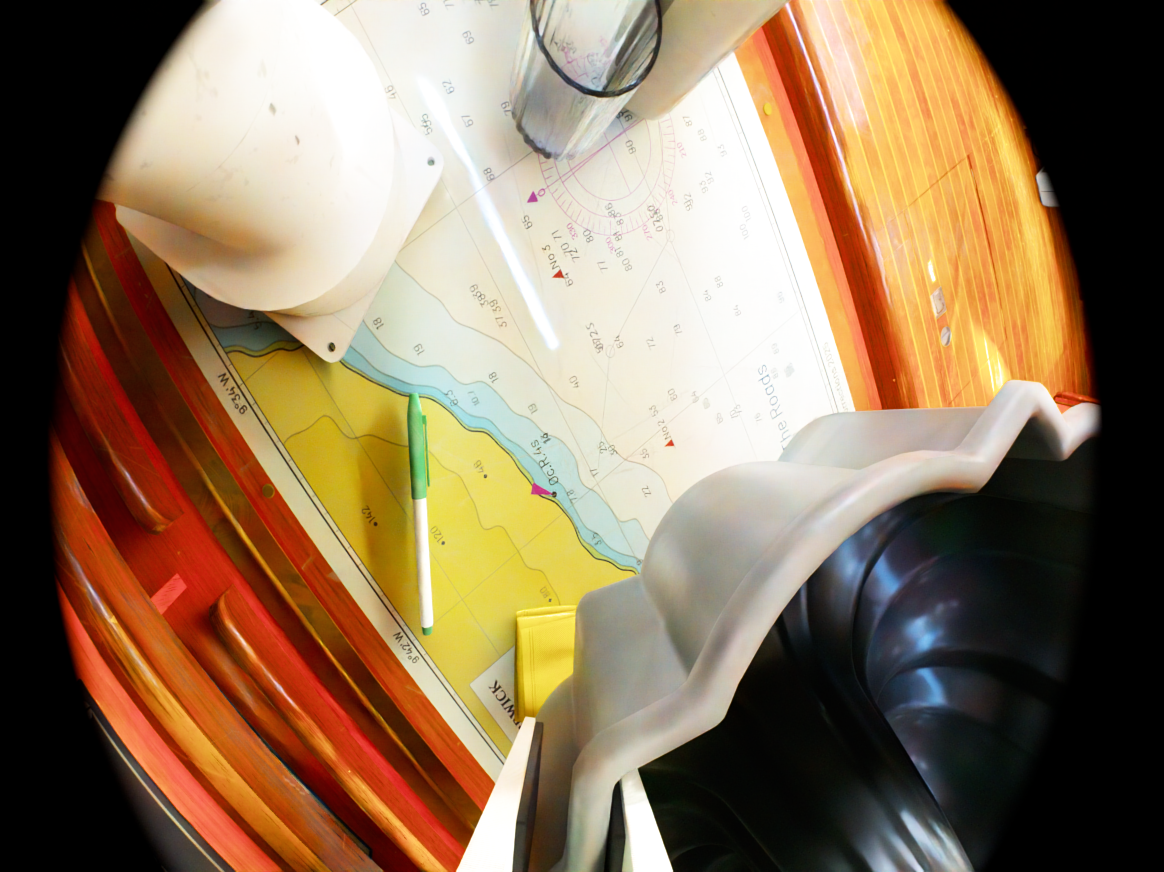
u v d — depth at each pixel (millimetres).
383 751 344
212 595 293
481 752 366
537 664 347
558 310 320
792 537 72
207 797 137
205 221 139
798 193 352
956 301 1493
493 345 313
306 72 139
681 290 341
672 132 318
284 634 310
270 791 153
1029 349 1656
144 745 123
